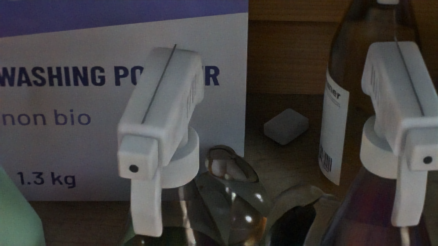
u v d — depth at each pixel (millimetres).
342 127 764
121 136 475
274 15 870
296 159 847
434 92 494
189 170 529
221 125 761
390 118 492
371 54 531
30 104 747
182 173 527
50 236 781
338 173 793
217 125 761
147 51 717
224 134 767
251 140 865
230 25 704
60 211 801
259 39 887
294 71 909
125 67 726
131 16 698
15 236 571
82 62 723
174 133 486
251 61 903
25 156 779
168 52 520
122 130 473
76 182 797
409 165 475
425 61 898
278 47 892
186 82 502
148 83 499
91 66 725
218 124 761
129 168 467
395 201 510
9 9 693
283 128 855
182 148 525
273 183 826
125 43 713
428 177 831
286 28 879
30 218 581
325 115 780
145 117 474
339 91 747
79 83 735
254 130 874
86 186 800
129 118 476
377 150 528
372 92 532
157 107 483
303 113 892
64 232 784
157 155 474
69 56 719
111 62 723
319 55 897
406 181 499
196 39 711
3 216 564
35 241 582
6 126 760
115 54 719
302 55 897
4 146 773
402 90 494
